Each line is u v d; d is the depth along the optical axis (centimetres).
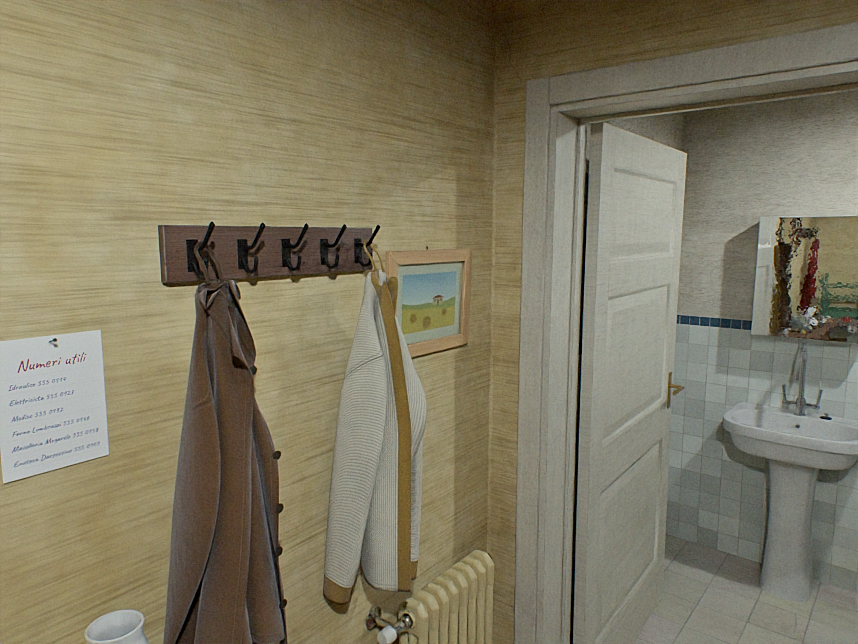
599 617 226.1
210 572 107.2
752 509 325.1
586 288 198.5
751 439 282.3
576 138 186.4
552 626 202.7
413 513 152.1
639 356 239.5
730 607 287.4
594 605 218.9
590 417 202.5
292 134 129.3
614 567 234.9
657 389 262.9
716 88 150.4
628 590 252.9
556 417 192.4
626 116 177.1
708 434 334.2
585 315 199.7
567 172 183.8
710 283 325.4
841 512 301.4
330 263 138.0
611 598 234.8
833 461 265.5
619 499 233.7
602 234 197.1
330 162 138.1
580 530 209.2
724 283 321.4
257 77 121.6
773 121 301.1
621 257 216.0
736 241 315.9
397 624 157.8
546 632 199.5
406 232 160.4
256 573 111.2
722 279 321.7
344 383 140.3
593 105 169.1
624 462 233.9
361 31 142.1
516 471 196.7
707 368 330.9
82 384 100.6
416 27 156.7
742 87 147.8
